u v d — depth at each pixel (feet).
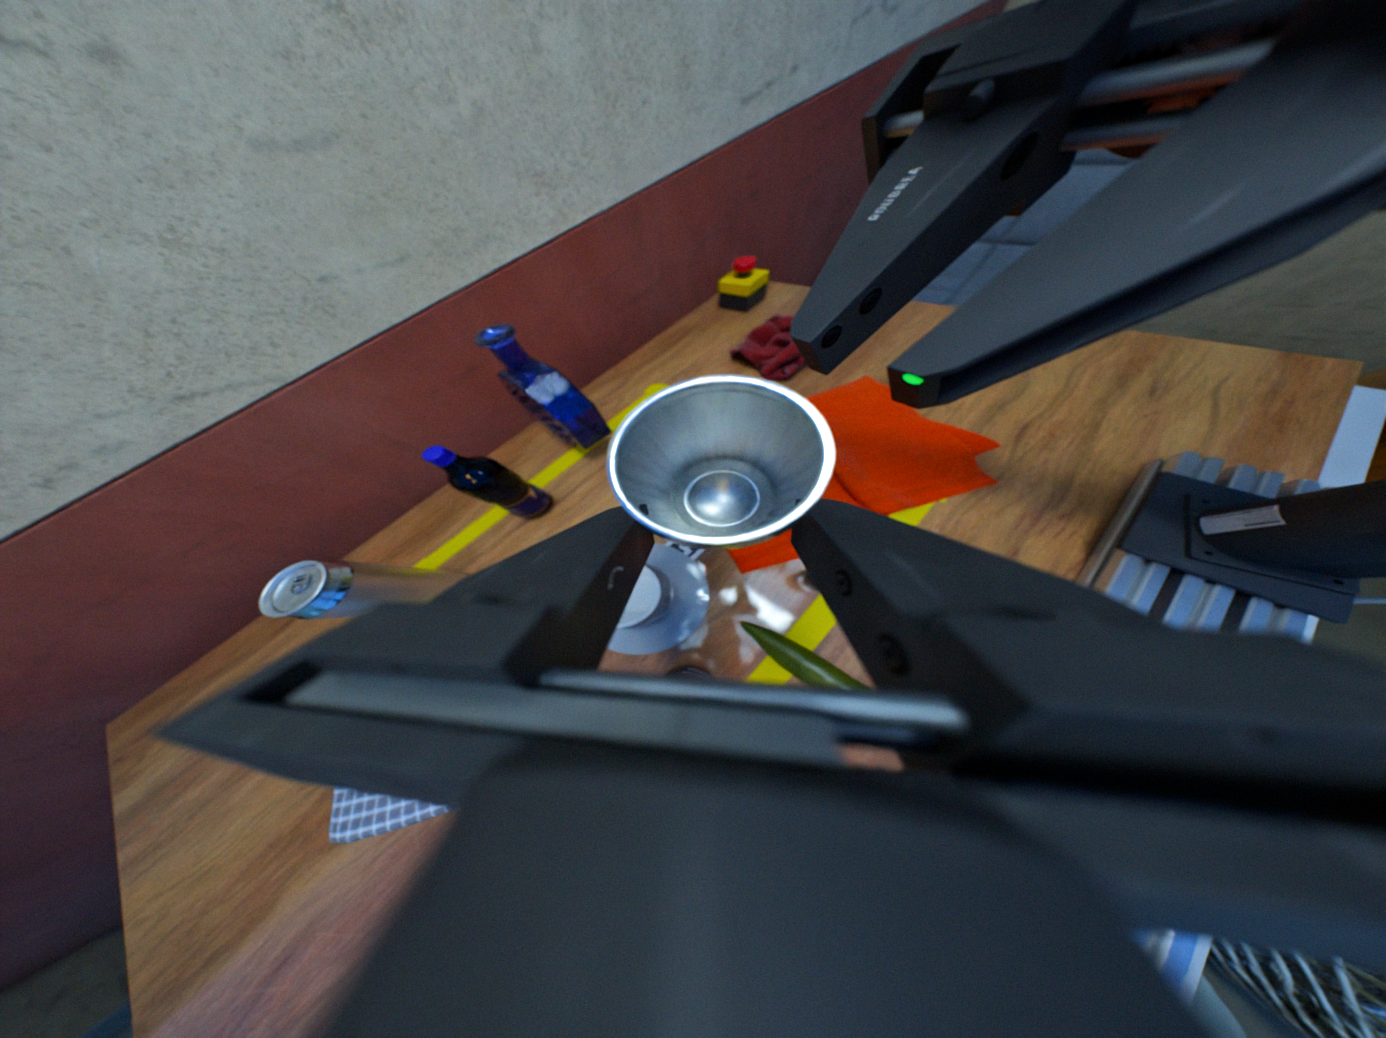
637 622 0.778
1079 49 0.189
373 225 0.942
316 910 0.820
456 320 1.251
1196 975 0.570
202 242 0.774
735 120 1.486
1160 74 0.189
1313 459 0.945
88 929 2.153
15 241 0.635
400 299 1.095
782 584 1.029
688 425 0.367
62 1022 2.011
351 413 1.218
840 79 1.738
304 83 0.729
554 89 1.012
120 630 1.175
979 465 1.117
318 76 0.735
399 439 1.405
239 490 1.141
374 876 0.834
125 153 0.651
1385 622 2.330
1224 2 0.168
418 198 0.968
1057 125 0.225
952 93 0.237
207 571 1.239
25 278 0.664
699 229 1.760
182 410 0.927
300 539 1.400
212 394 0.946
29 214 0.628
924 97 0.248
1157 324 3.241
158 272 0.761
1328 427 0.983
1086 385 1.204
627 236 1.502
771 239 2.243
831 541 0.234
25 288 0.671
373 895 0.815
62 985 2.104
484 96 0.923
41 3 0.532
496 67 0.903
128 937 0.859
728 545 0.265
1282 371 1.099
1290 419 1.014
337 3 0.695
